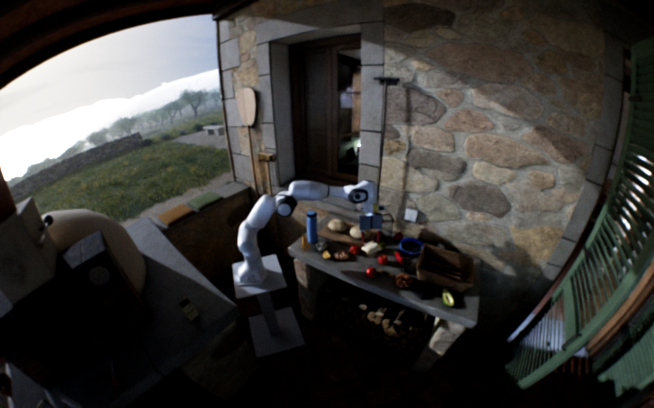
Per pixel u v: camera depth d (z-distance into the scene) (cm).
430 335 128.7
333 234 163.5
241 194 243.5
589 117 57.2
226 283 230.5
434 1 84.9
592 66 44.2
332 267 135.2
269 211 118.2
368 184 119.4
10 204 29.6
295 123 210.2
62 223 68.5
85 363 48.3
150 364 62.9
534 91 75.5
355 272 130.5
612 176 273.9
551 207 88.8
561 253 89.8
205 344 84.8
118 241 95.4
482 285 135.0
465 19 80.6
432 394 114.7
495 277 127.0
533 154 88.0
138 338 73.4
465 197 123.6
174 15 142.5
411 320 146.4
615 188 48.6
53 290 41.9
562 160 77.0
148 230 156.2
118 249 91.6
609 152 52.8
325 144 213.0
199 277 115.1
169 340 76.2
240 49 177.7
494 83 88.0
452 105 108.0
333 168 214.6
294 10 133.7
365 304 156.7
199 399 100.3
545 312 93.4
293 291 223.2
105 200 421.9
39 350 28.0
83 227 77.3
